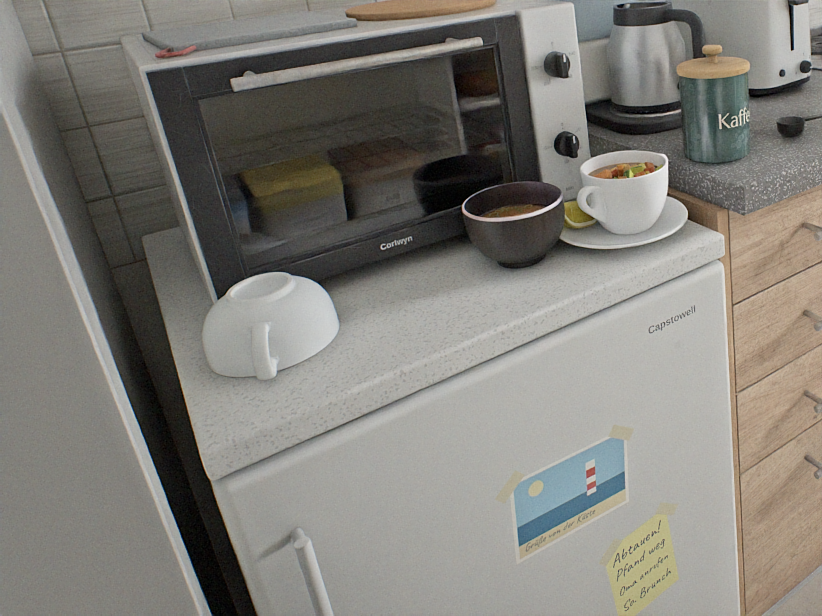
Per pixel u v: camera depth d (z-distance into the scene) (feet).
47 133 2.593
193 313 2.557
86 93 3.144
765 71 4.110
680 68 3.118
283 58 2.338
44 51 3.028
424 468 2.262
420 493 2.274
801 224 3.363
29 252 1.428
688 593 3.247
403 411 2.178
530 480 2.534
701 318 2.886
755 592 3.834
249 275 2.436
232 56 2.289
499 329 2.328
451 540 2.388
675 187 3.253
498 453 2.424
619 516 2.856
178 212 2.810
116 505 1.624
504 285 2.595
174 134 2.202
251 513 1.963
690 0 4.306
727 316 3.180
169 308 2.605
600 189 2.743
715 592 3.373
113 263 3.345
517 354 2.396
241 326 2.142
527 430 2.477
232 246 2.371
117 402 1.582
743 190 2.889
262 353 2.078
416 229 2.748
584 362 2.565
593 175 2.918
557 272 2.661
